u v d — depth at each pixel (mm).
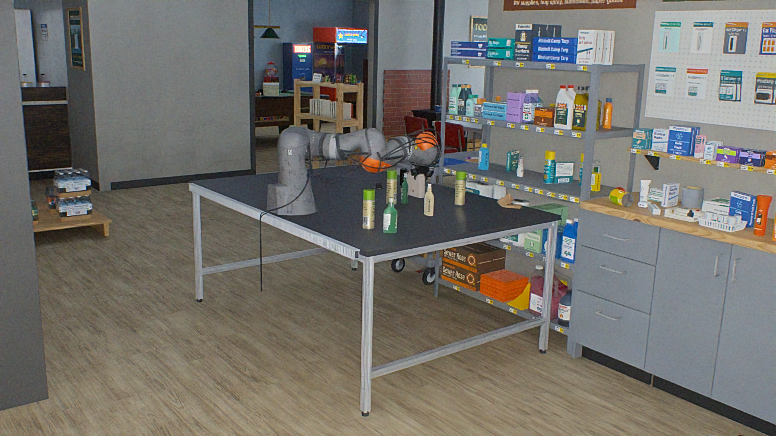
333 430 3297
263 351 4109
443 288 5231
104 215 7085
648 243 3623
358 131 3770
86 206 6332
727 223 3337
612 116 4250
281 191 3828
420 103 10650
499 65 4329
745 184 3679
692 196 3773
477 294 4724
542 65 4077
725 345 3366
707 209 3667
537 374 3906
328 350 4144
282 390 3660
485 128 5045
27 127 8522
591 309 3951
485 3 11064
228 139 8976
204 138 8785
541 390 3726
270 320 4561
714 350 3413
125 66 8061
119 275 5337
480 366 3986
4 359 3352
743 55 3583
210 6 8505
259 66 14942
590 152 3898
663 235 3552
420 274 5532
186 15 8356
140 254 5859
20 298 3342
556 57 4004
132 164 8324
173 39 8322
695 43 3715
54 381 3690
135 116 8236
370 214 3577
